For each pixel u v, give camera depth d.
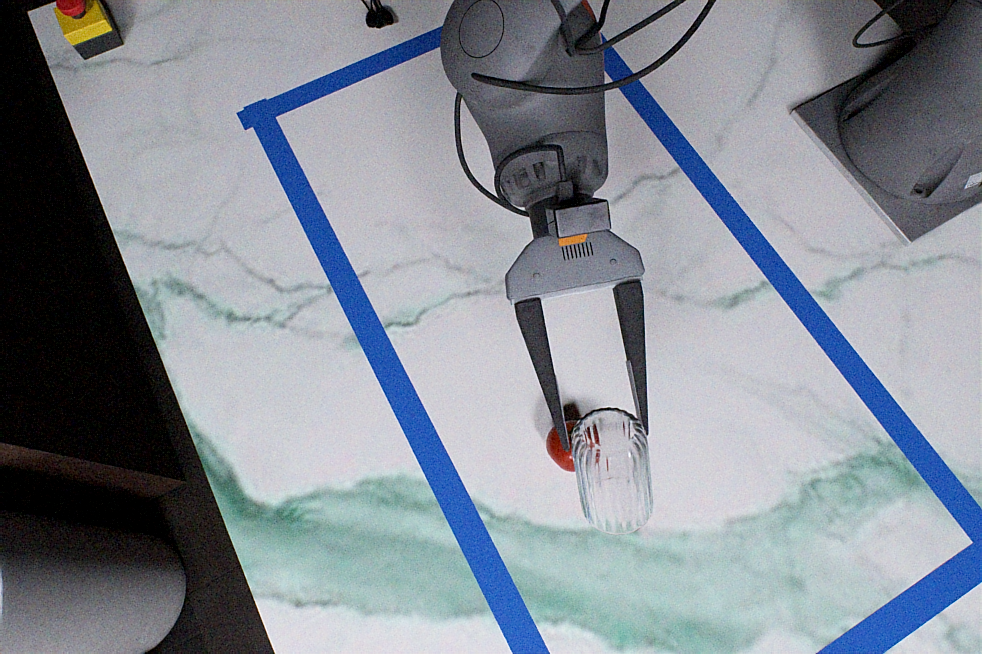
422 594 0.756
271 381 0.849
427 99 1.015
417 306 0.888
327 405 0.838
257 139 0.987
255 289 0.897
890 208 0.928
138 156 0.976
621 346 0.867
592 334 0.873
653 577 0.763
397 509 0.791
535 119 0.510
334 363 0.858
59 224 1.552
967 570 0.765
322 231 0.930
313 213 0.940
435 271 0.907
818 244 0.922
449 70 0.512
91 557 1.093
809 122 0.982
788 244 0.922
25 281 1.254
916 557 0.771
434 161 0.973
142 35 1.062
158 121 1.000
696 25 0.456
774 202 0.947
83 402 1.236
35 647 0.922
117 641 1.160
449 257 0.915
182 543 1.459
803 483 0.802
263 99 1.014
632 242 0.924
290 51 1.049
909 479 0.804
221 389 0.846
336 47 1.053
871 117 0.916
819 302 0.890
